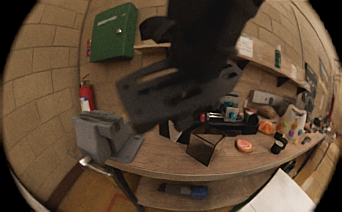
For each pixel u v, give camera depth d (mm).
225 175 198
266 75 596
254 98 639
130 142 278
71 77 663
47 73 350
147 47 500
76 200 382
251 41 518
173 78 77
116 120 179
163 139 329
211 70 70
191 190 543
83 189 550
